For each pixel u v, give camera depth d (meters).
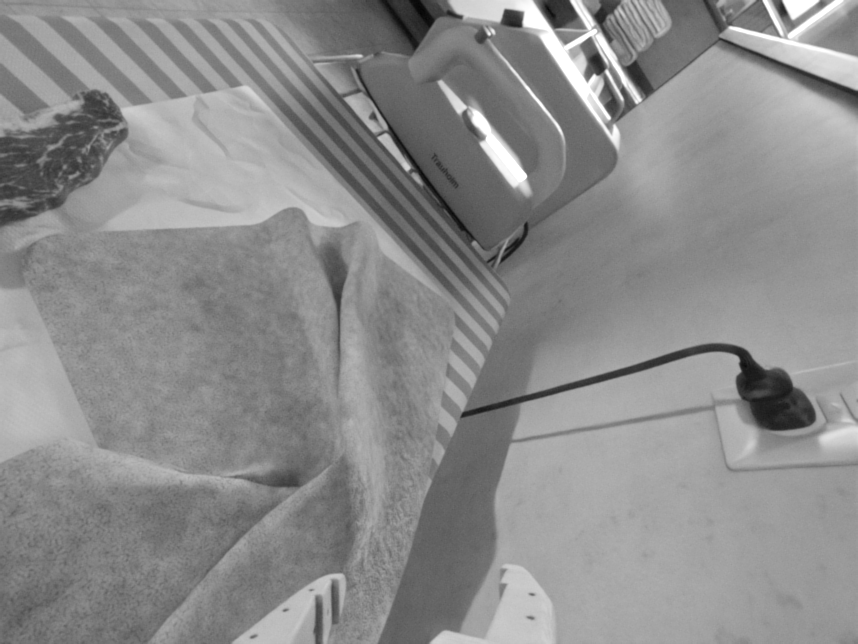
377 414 0.252
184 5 1.478
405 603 0.352
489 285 0.432
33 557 0.144
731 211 0.450
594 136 0.628
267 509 0.182
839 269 0.294
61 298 0.180
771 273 0.336
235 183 0.268
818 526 0.194
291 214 0.262
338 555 0.191
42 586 0.144
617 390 0.362
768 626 0.181
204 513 0.168
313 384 0.243
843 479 0.201
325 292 0.248
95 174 0.209
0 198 0.176
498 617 0.082
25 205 0.180
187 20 0.307
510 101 0.395
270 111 0.318
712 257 0.410
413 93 0.423
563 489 0.320
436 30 0.628
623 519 0.264
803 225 0.353
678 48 2.451
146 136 0.241
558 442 0.367
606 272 0.561
